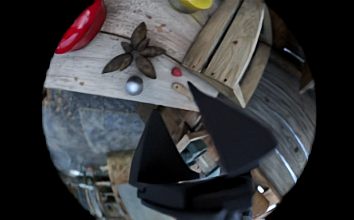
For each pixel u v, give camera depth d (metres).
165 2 0.070
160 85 0.212
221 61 0.116
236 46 0.092
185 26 0.134
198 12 0.111
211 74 0.130
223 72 0.114
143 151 0.059
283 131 0.171
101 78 0.116
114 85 0.144
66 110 0.389
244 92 0.279
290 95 0.146
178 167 0.078
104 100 0.780
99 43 0.071
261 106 0.286
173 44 0.157
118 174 0.993
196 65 0.157
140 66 0.131
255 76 0.237
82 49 0.050
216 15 0.109
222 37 0.123
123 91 0.165
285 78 0.161
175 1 0.064
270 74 0.236
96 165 1.219
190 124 0.506
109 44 0.086
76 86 0.079
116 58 0.098
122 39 0.096
